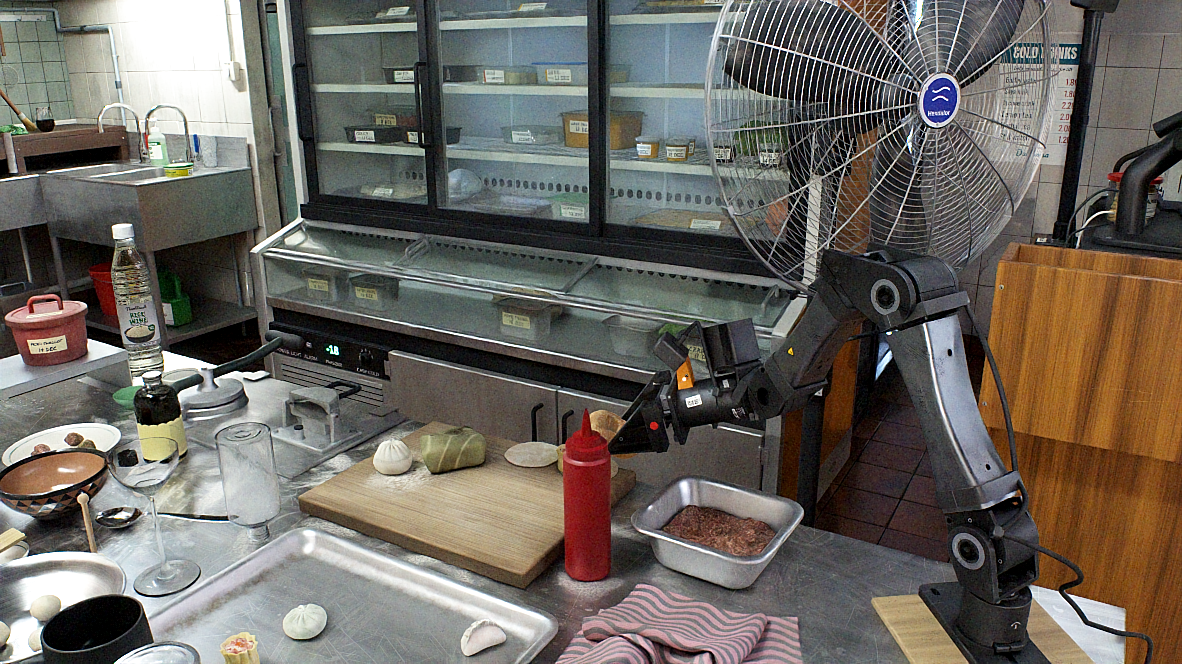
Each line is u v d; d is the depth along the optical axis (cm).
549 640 87.7
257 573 101.9
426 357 279.7
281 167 424.5
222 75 412.2
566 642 90.5
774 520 106.1
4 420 146.3
